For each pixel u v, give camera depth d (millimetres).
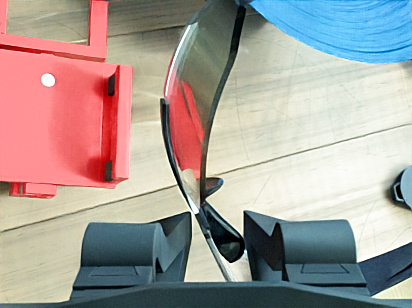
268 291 157
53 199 469
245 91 536
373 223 563
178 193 503
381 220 567
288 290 157
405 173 572
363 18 469
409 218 578
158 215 495
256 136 534
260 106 539
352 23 479
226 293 157
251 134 533
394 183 577
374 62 487
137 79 504
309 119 554
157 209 496
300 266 195
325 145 557
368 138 573
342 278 188
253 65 542
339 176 557
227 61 210
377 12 457
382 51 476
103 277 191
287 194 537
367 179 567
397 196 576
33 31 480
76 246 470
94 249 198
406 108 593
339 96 568
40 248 461
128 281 188
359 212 560
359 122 572
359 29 478
